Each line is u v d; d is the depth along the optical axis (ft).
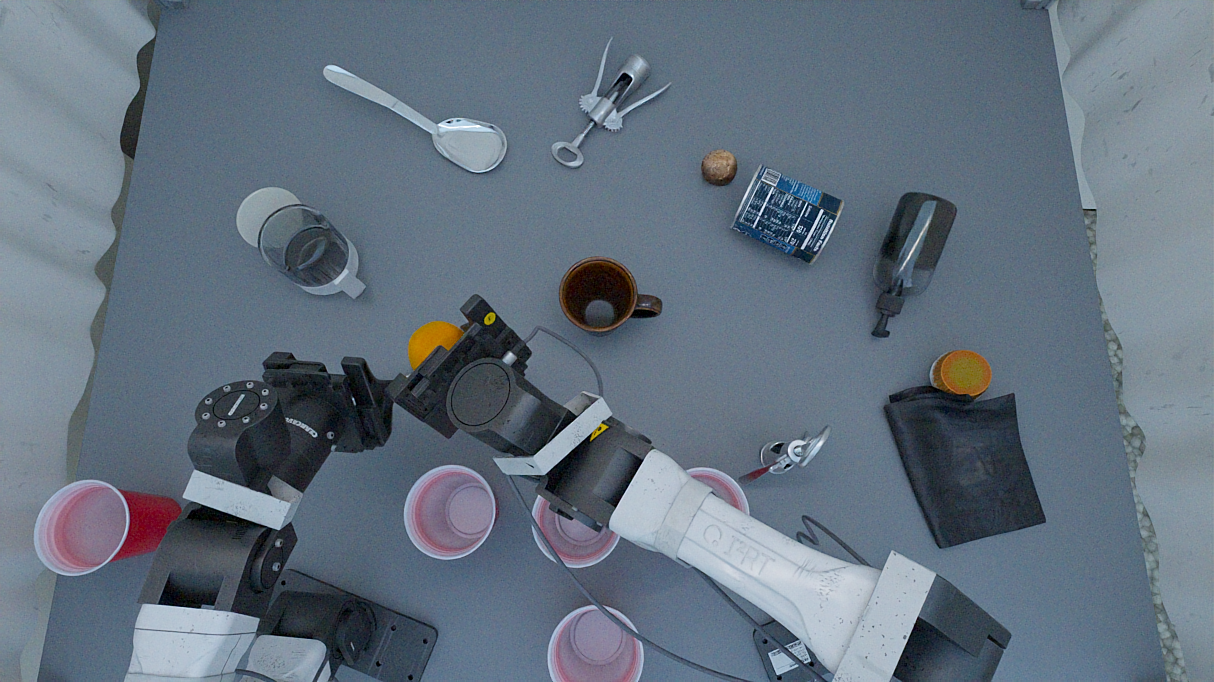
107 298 3.607
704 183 3.081
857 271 2.981
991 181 3.082
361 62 3.230
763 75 3.212
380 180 3.085
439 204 3.057
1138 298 2.754
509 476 1.770
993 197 3.063
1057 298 2.951
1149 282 2.694
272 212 2.824
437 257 2.998
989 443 2.751
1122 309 2.842
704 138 3.134
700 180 3.084
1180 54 2.613
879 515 2.736
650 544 1.566
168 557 1.636
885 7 3.299
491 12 3.295
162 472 2.779
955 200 3.060
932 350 2.896
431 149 3.122
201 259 2.996
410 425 2.823
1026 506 2.702
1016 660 2.609
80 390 2.840
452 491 2.747
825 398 2.848
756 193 2.764
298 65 3.226
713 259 2.994
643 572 2.685
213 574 1.622
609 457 1.674
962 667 1.382
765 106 3.173
